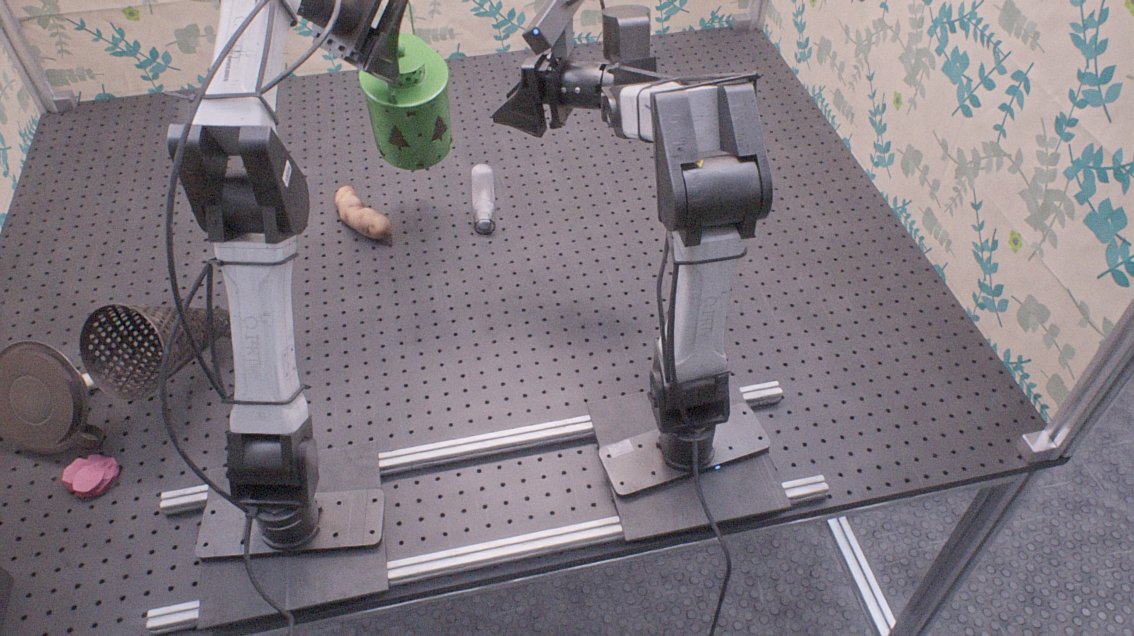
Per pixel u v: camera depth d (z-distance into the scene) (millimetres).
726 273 827
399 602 959
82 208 1389
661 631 1797
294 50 1615
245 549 893
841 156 1484
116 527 1004
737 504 995
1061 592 1856
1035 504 2001
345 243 1334
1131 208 916
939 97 1217
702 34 1759
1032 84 1032
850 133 1484
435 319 1226
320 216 1377
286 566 943
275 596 920
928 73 1234
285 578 933
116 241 1336
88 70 1557
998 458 1069
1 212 1364
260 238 844
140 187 1426
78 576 963
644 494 1004
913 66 1268
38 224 1363
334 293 1261
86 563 974
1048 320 1071
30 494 1034
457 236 1348
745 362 1173
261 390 858
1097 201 961
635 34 984
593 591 1856
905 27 1272
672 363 873
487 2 1630
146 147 1500
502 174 1450
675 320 896
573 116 1564
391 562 953
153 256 1314
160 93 1613
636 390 1140
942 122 1220
